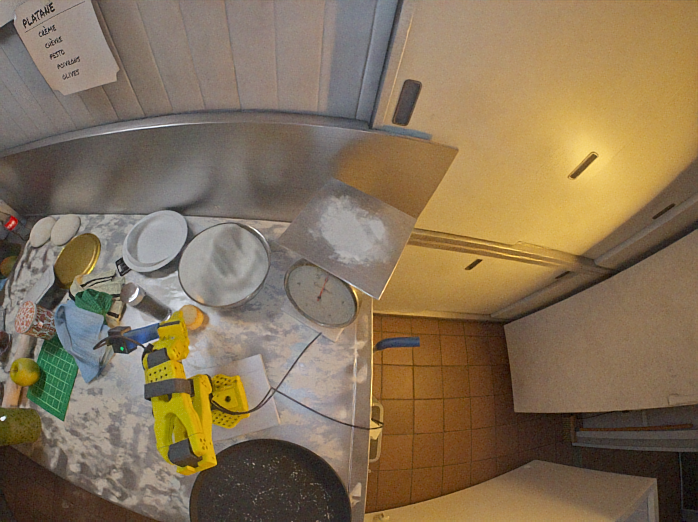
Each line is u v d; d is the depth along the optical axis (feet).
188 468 0.778
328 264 1.186
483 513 2.412
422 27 0.788
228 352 1.639
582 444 3.288
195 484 1.200
